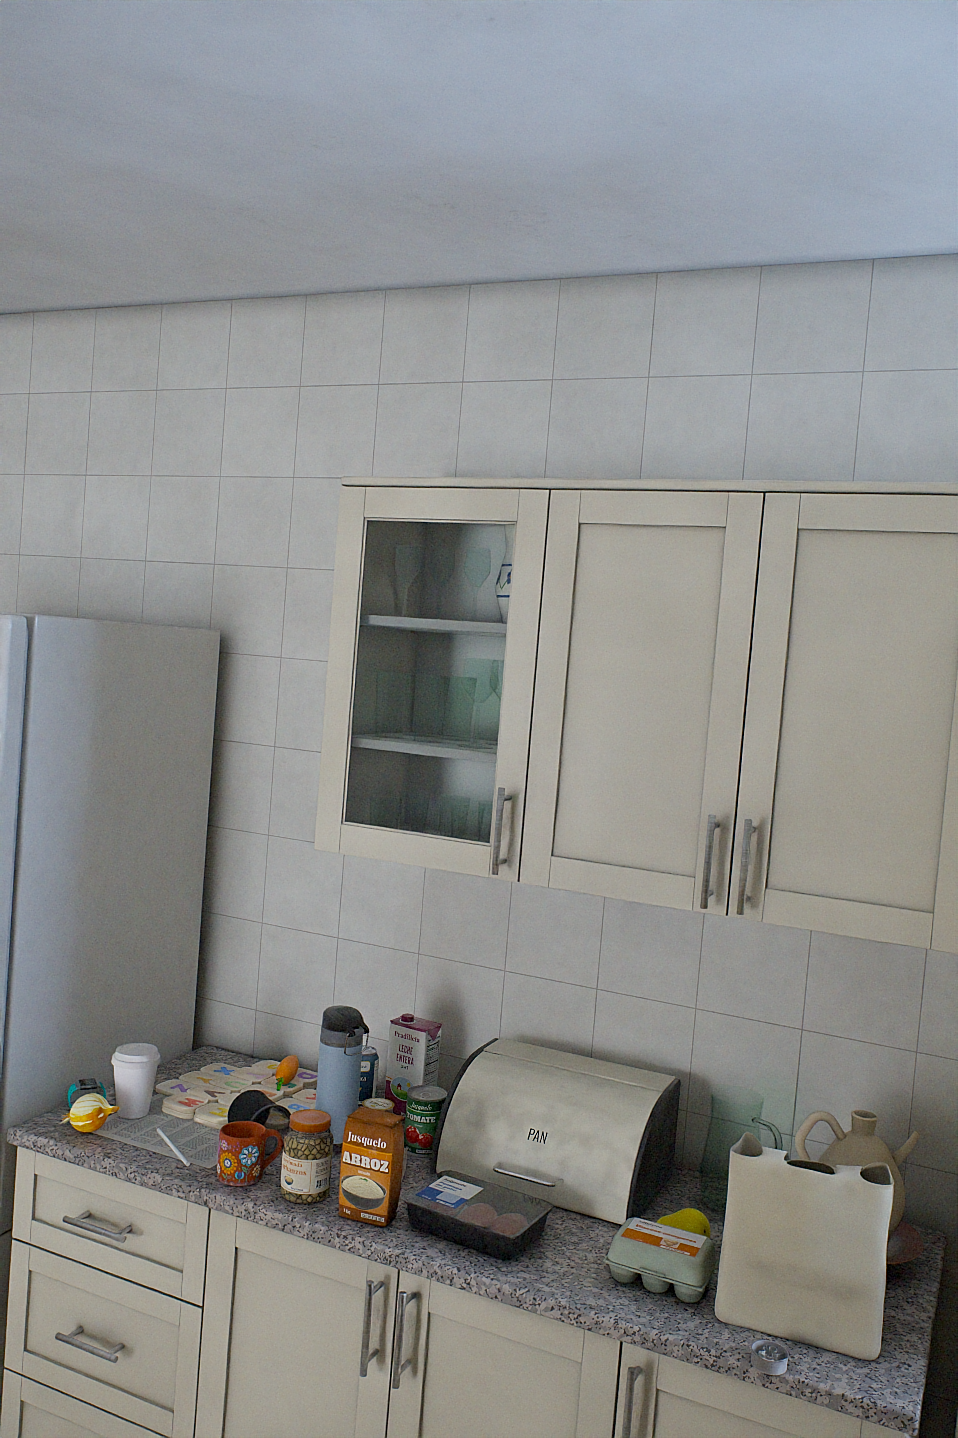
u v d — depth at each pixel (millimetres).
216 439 2721
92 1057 2422
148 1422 2087
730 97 1575
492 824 2084
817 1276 1672
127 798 2446
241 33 1509
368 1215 1937
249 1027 2700
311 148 1842
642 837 1975
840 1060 2161
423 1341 1859
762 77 1516
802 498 1854
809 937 2182
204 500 2737
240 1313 2012
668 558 1952
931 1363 2102
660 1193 2141
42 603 2944
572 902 2373
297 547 2633
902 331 2104
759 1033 2222
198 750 2642
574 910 2372
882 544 1813
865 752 1826
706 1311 1756
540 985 2404
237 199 2081
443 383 2480
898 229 1980
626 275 2313
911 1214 2113
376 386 2546
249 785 2693
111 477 2849
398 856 2158
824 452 2162
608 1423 1733
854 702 1832
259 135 1810
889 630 1810
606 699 1998
